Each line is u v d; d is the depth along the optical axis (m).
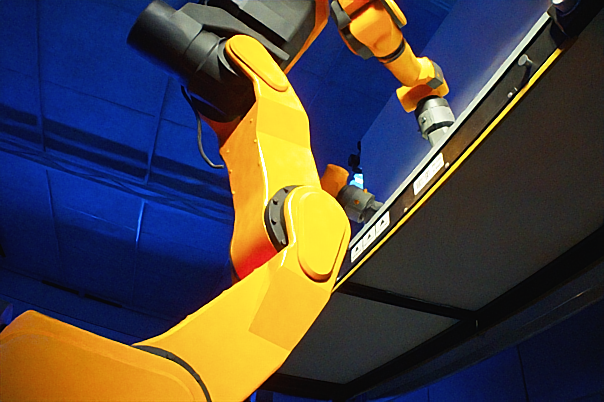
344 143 4.603
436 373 1.060
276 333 0.486
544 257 0.751
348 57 3.792
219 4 0.826
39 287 7.649
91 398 0.296
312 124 4.433
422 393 1.399
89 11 3.500
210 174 5.117
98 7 3.470
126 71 4.018
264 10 0.830
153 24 0.686
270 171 0.641
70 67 3.985
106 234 6.336
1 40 3.722
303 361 1.244
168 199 5.318
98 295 8.122
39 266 7.481
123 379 0.320
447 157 0.537
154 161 5.003
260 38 0.815
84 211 5.913
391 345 1.108
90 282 7.734
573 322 0.923
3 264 7.564
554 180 0.591
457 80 1.445
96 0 3.412
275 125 0.695
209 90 0.743
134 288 7.701
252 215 0.620
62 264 7.293
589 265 0.679
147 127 4.589
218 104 0.761
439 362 1.076
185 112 4.402
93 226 6.197
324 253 0.546
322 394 1.411
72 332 0.323
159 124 4.547
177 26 0.702
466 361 0.968
